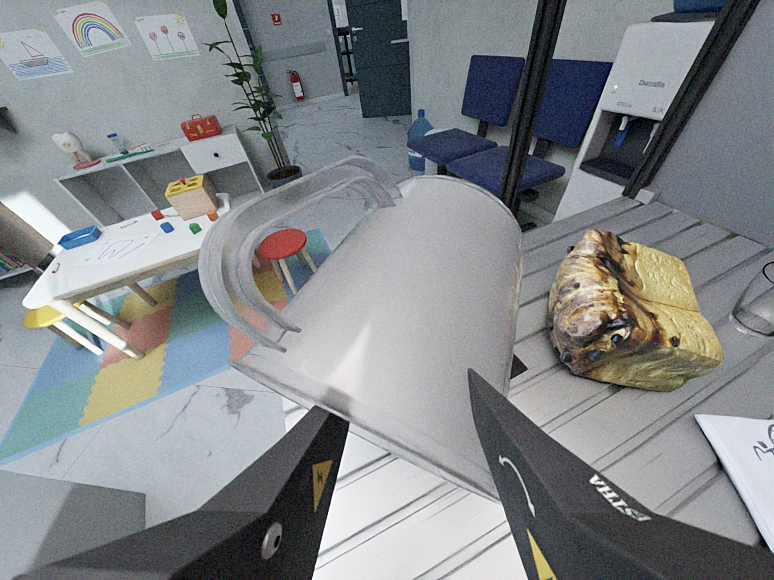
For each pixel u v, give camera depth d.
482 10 1.605
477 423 0.094
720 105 0.440
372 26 3.382
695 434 0.277
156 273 1.134
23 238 1.892
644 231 0.510
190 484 0.945
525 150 0.351
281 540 0.060
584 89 1.211
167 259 1.067
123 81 1.746
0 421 1.199
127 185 2.079
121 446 1.064
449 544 0.242
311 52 4.988
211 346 1.364
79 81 1.664
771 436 0.261
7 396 1.292
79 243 1.219
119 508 0.823
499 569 0.227
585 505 0.051
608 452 0.276
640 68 0.828
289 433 0.077
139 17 1.608
